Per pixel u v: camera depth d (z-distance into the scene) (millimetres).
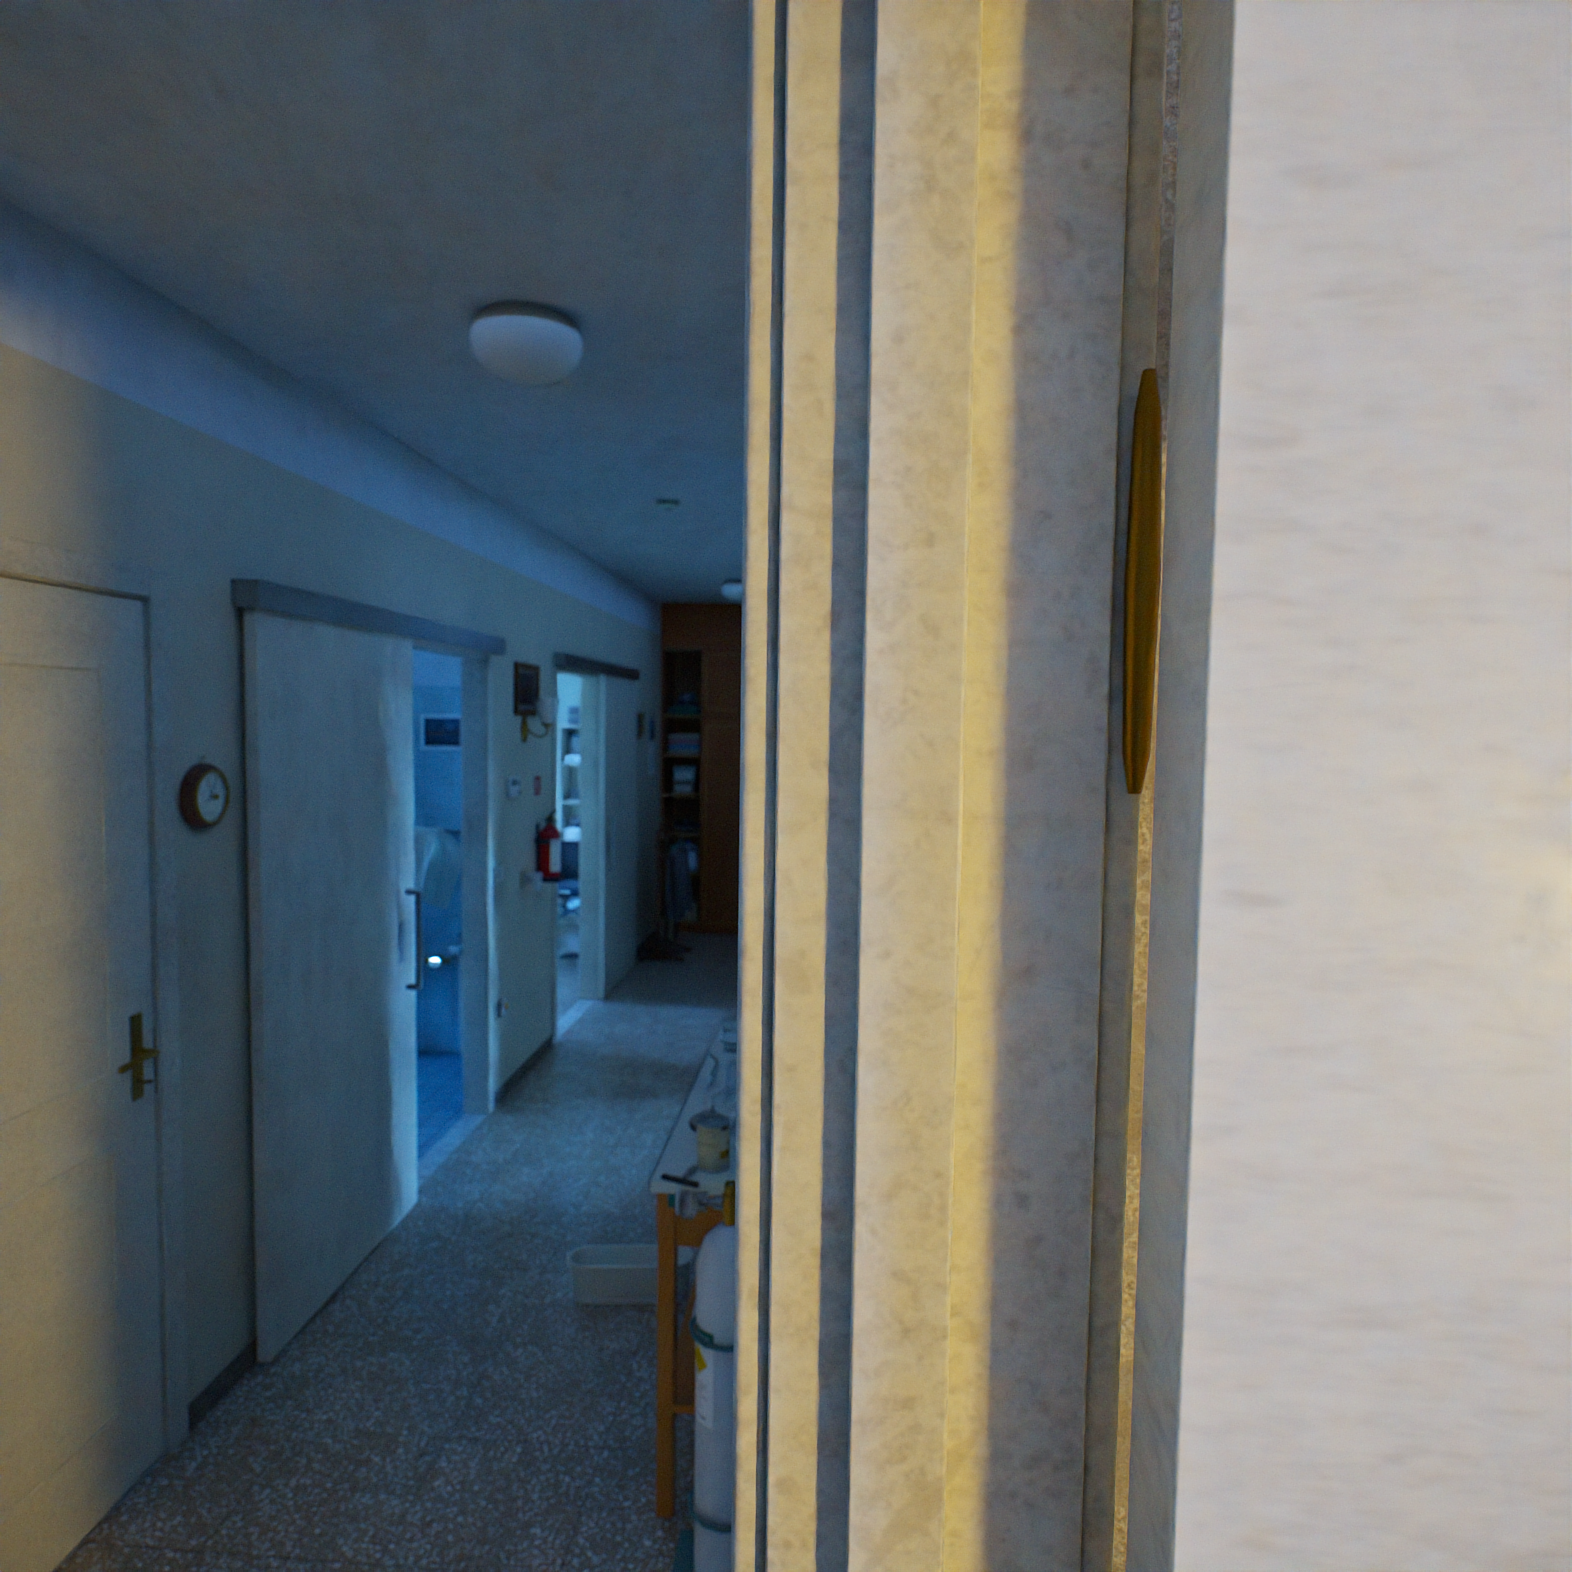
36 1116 2123
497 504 4760
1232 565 255
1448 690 253
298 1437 2622
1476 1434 263
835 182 305
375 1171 3530
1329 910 258
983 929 315
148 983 2459
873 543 298
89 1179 2280
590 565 6422
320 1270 3174
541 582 5440
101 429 2275
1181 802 274
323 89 1644
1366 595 253
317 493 3183
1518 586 250
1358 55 246
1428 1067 259
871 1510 316
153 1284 2497
